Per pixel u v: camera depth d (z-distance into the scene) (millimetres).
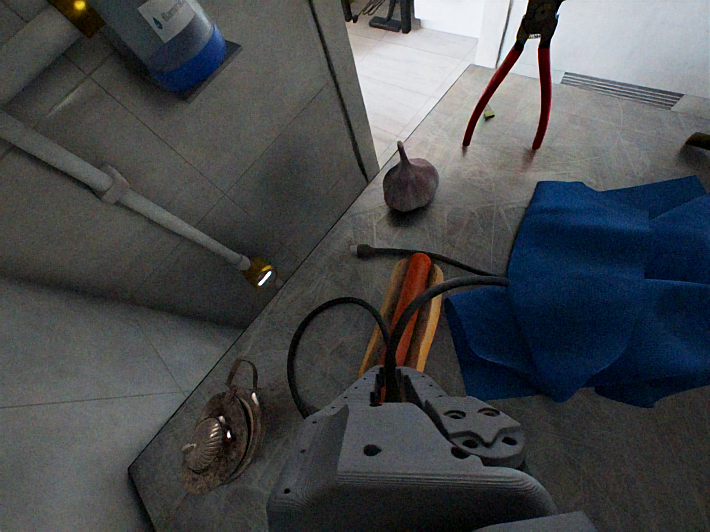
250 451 218
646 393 176
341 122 695
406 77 1594
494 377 213
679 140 239
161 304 593
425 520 57
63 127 343
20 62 244
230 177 550
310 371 255
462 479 56
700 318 189
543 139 274
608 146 254
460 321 234
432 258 258
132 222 462
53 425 264
